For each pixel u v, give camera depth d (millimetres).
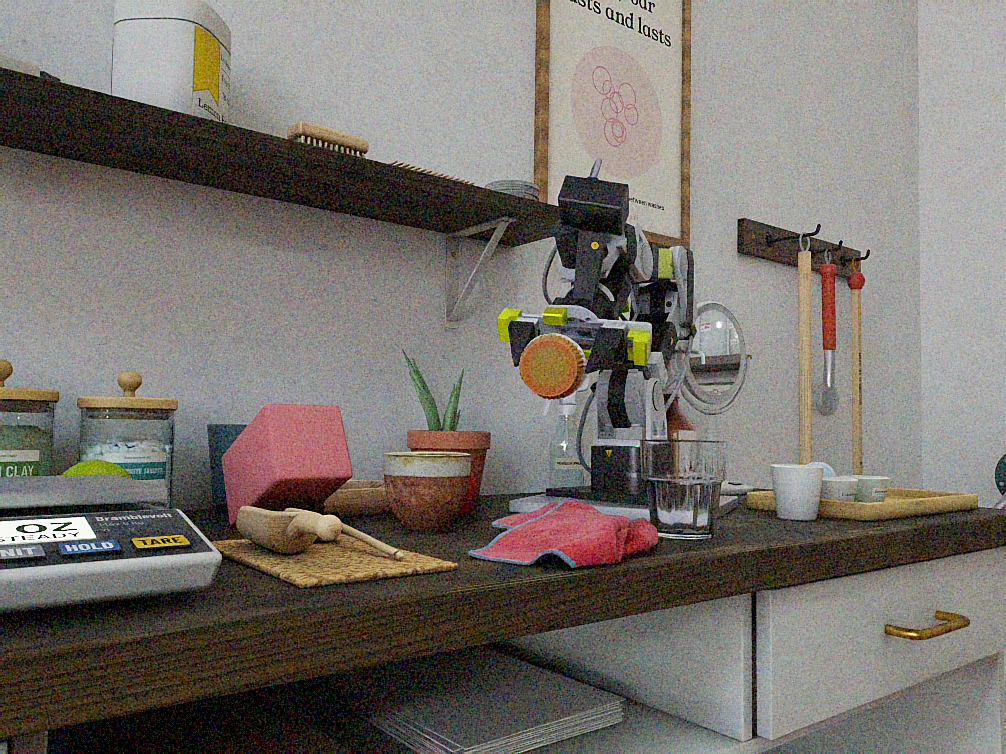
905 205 2081
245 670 426
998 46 1999
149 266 923
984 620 1026
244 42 1002
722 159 1605
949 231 2067
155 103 824
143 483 561
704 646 776
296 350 1031
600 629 886
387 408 1111
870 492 1037
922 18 2149
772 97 1721
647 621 834
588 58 1366
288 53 1038
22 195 848
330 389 1058
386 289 1116
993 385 1969
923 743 1163
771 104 1718
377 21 1122
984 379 1985
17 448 726
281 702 824
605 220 807
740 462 1608
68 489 504
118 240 904
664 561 636
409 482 765
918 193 2129
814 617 786
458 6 1210
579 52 1353
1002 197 1974
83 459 790
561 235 869
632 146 1428
